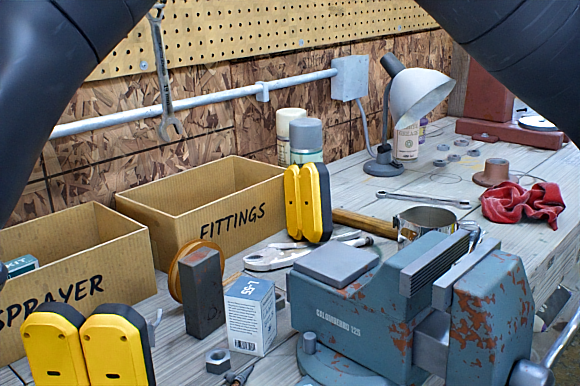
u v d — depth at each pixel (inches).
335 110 54.76
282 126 43.41
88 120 34.51
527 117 61.65
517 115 72.37
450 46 69.62
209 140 43.42
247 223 37.71
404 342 22.34
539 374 20.15
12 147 9.07
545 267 36.44
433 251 21.81
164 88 34.50
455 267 20.57
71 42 9.54
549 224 39.99
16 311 26.77
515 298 20.69
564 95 15.09
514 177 49.01
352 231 40.37
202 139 42.86
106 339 21.42
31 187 33.66
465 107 64.06
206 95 41.08
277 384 25.33
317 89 51.91
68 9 9.31
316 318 25.73
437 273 21.84
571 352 73.04
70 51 9.60
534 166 52.93
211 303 28.65
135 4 10.33
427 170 52.76
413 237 31.71
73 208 34.68
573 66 14.13
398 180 50.38
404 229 32.29
